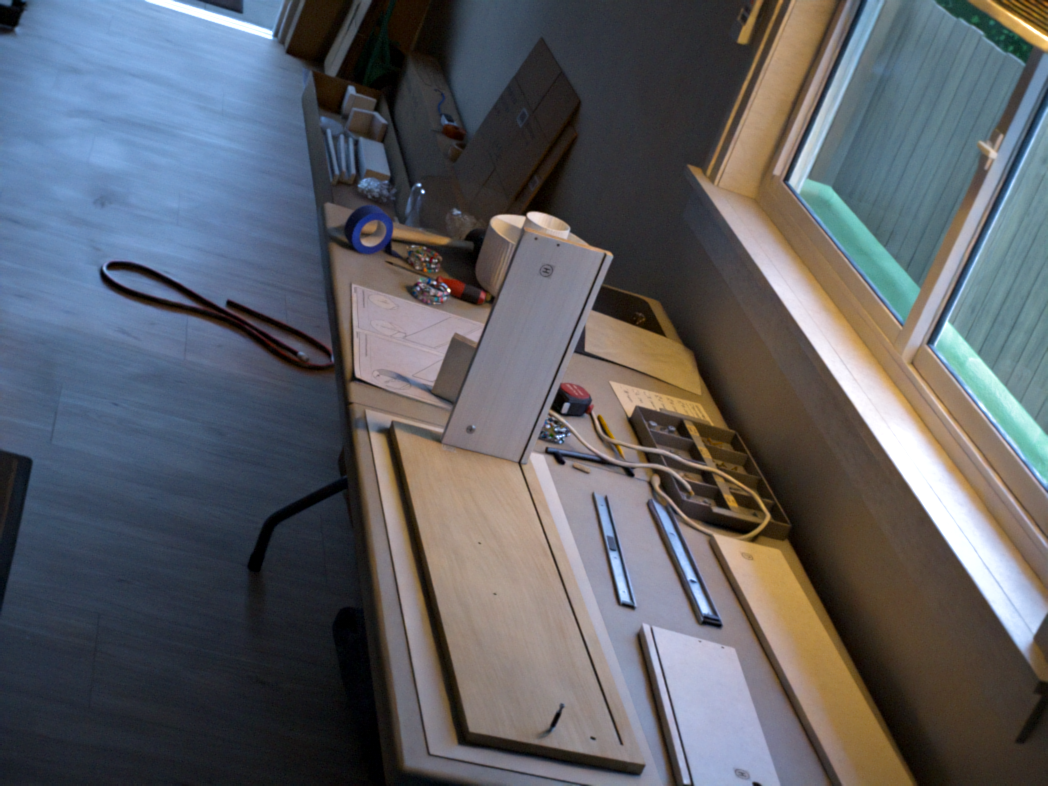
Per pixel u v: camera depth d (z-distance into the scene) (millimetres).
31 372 4068
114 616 3317
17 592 3265
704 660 2384
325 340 4864
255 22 7745
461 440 2695
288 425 4316
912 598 2542
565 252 2587
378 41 6950
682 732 2195
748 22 3738
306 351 4752
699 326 3625
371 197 6068
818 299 3247
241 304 4833
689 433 3074
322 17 7381
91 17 6903
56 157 5375
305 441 4272
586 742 2090
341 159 6227
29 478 3644
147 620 3347
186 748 3039
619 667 2311
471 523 2492
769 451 3145
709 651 2412
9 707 2954
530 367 2661
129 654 3225
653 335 3534
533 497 2640
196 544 3662
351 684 3327
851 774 2247
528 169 4992
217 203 5521
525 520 2562
